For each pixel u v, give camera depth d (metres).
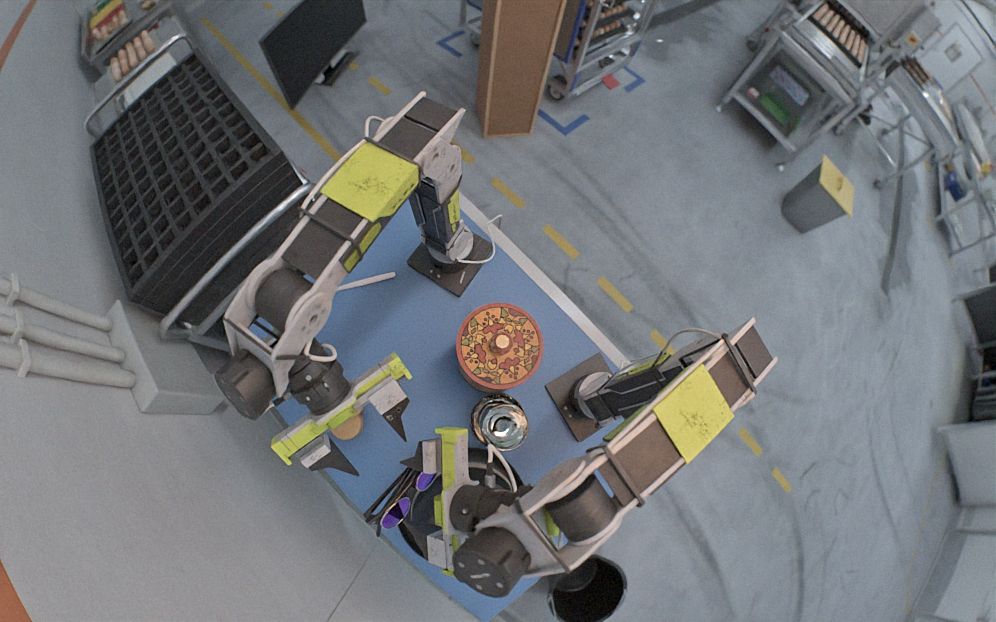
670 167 2.044
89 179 0.797
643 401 0.529
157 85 0.758
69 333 0.451
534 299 0.828
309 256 0.320
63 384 0.372
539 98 1.703
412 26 2.176
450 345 0.787
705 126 2.185
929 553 1.537
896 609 1.391
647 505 1.565
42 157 0.509
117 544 0.296
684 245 1.916
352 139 1.887
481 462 0.732
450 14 2.242
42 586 0.121
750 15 2.866
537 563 0.296
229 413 0.943
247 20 2.142
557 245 1.835
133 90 0.871
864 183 2.368
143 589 0.281
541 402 0.775
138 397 0.568
